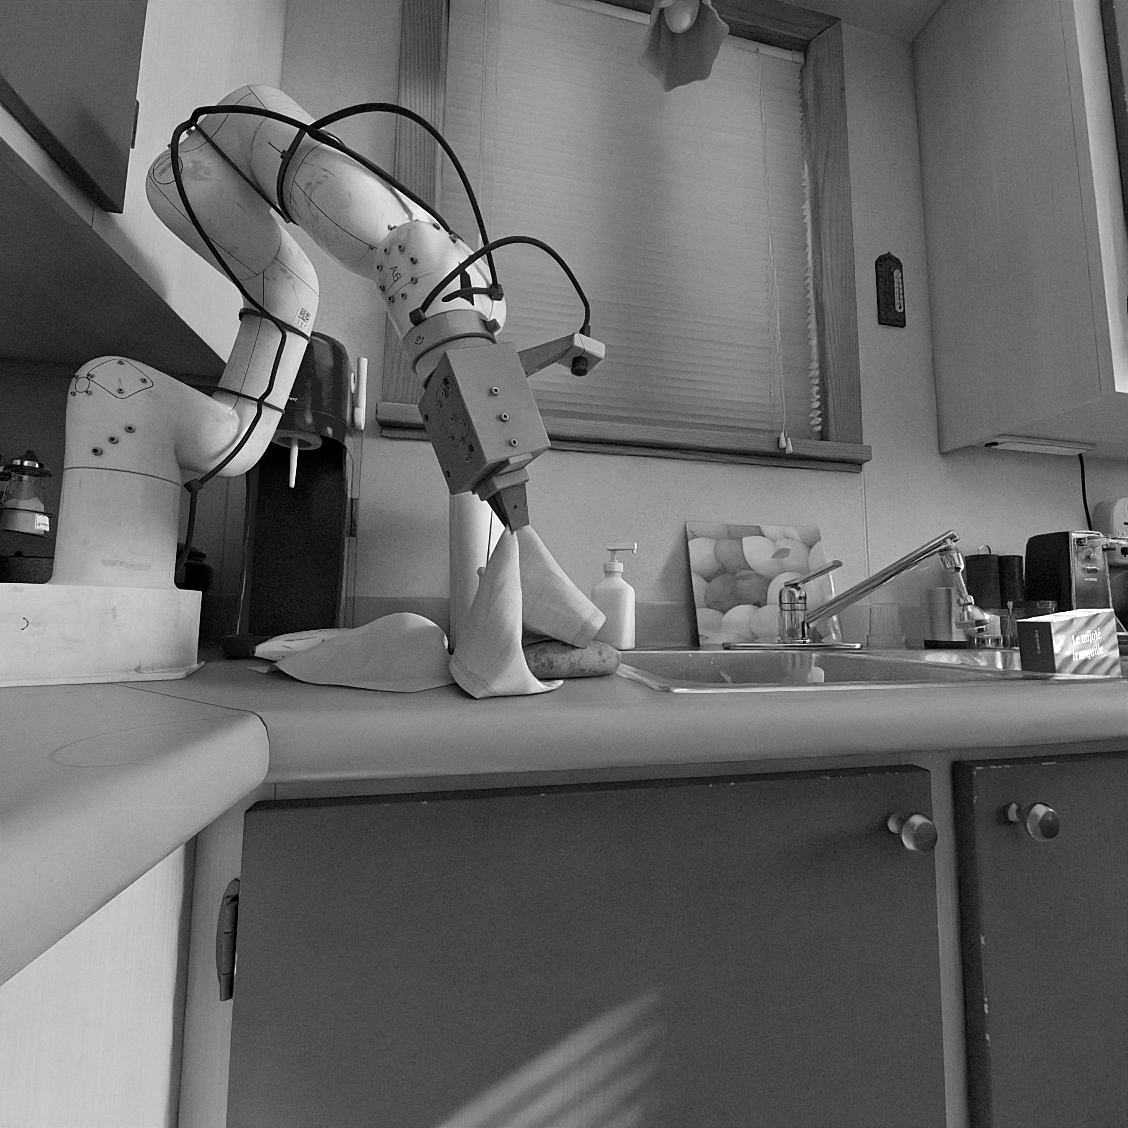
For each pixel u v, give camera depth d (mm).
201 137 423
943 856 392
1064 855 391
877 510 1044
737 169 1077
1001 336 961
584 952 314
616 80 1032
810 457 997
